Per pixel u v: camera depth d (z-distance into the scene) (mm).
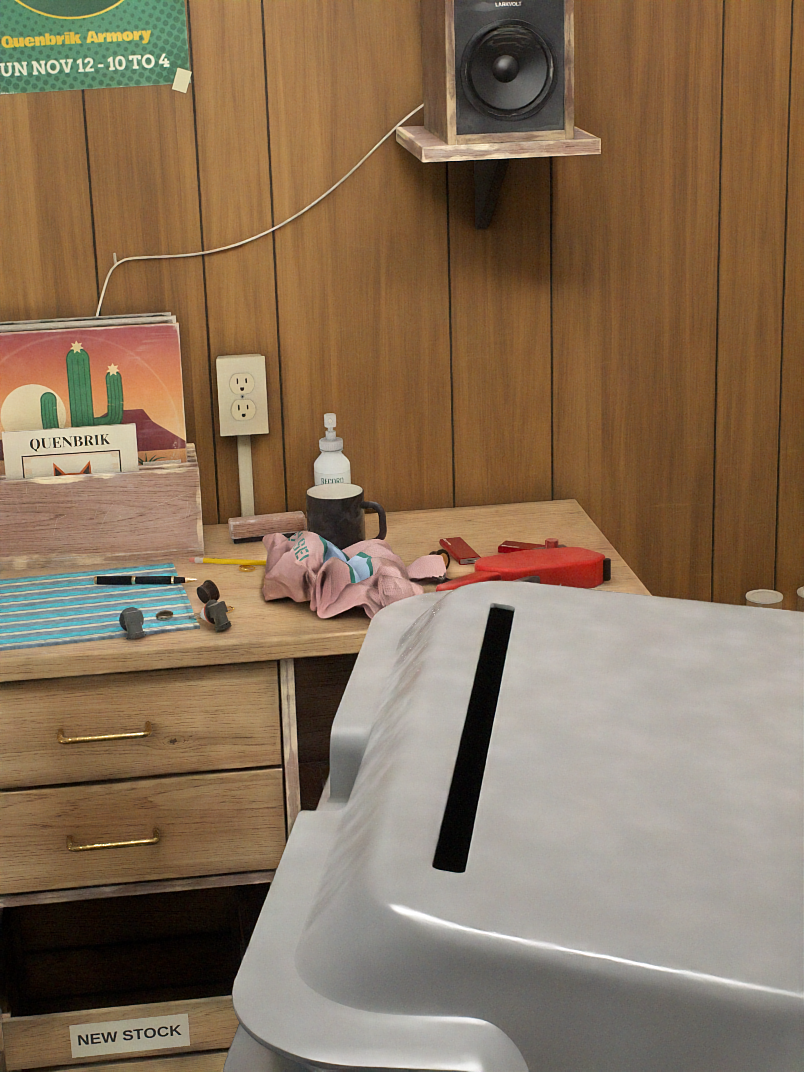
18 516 2800
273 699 2577
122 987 3089
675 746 1461
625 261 2974
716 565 3144
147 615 2618
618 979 1157
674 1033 1144
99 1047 2743
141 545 2839
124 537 2832
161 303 2892
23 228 2831
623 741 1459
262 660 2544
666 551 3124
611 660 1607
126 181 2832
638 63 2888
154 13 2768
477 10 2606
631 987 1155
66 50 2766
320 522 2791
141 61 2785
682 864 1286
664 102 2910
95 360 2800
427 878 1231
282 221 2882
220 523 3006
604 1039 1146
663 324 3012
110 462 2811
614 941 1184
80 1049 2740
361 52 2826
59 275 2858
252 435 2971
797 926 1225
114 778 2578
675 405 3054
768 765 1446
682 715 1516
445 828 1841
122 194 2837
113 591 2712
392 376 2975
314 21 2804
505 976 1165
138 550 2840
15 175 2808
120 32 2769
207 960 3096
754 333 3037
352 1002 1174
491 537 2901
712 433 3076
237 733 2584
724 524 3125
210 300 2901
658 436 3065
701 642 1666
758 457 3099
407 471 3023
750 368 3053
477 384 2998
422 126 2859
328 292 2923
